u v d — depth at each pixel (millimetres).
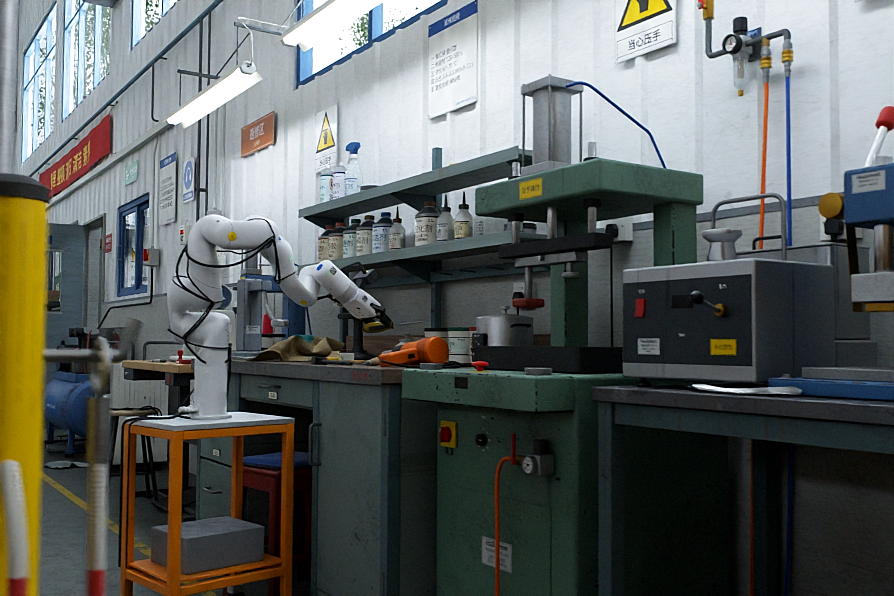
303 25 3553
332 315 4226
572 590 1934
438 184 3165
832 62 2089
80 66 9655
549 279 2908
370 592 2429
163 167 6646
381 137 3915
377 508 2411
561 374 2014
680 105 2488
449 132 3430
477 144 3271
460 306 3332
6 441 496
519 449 2101
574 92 2292
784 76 2210
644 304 1857
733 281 1674
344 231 3712
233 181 5436
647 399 1740
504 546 2132
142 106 7278
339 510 2597
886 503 1942
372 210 3796
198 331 2629
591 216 2155
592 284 2738
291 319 4170
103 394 534
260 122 5053
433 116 3523
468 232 3036
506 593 2121
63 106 10274
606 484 1842
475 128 3316
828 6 2095
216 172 5570
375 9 4089
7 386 497
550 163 2217
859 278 1567
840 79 2083
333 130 4267
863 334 1840
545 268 2824
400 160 3760
